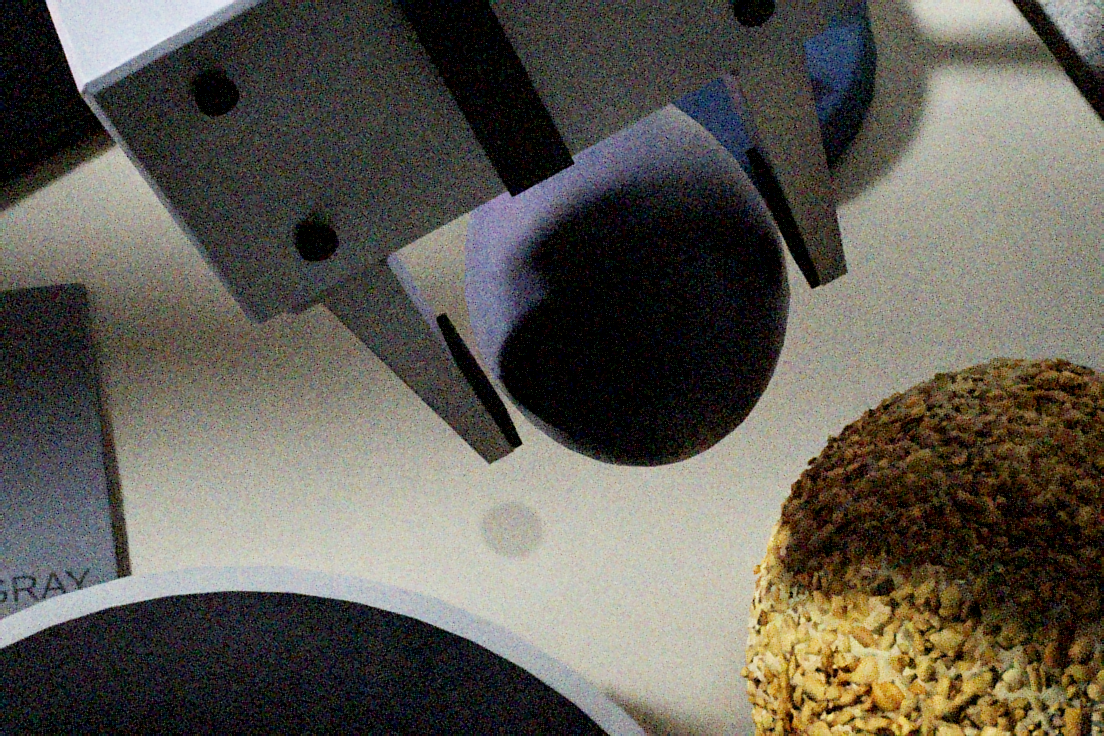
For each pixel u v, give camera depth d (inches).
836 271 19.18
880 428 21.17
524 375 19.03
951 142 26.45
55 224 25.17
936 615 19.73
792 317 25.11
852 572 20.24
